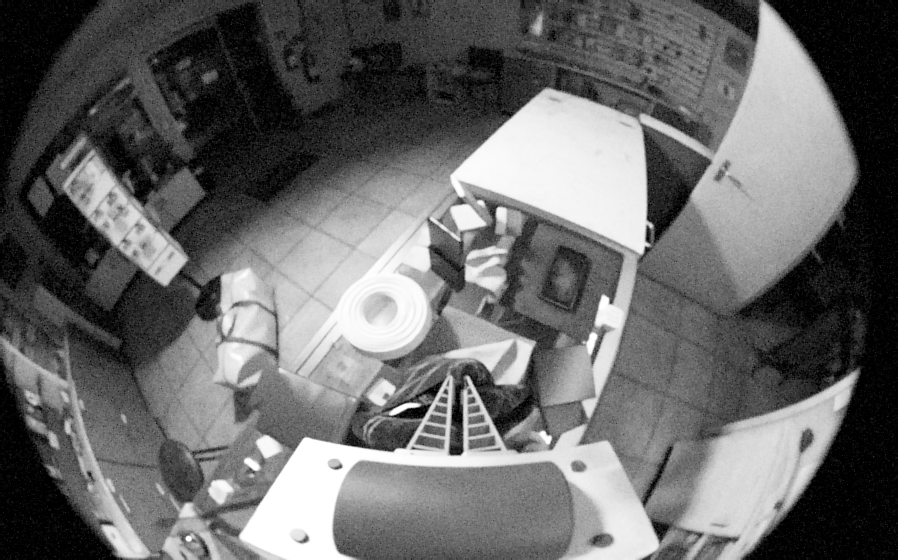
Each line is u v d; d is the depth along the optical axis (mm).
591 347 1348
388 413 348
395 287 503
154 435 879
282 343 1476
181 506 535
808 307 975
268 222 2087
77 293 977
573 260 561
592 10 1436
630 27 1358
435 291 1062
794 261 582
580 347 425
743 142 547
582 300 517
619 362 1274
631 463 923
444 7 2192
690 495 463
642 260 1501
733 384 986
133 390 1073
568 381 394
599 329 1402
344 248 1853
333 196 2187
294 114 3030
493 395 230
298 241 1928
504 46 2391
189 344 1467
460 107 3076
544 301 524
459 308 1015
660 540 466
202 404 1221
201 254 1963
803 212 395
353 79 3744
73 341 646
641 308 1440
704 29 745
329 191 2233
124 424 679
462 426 206
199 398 1242
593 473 66
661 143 1005
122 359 1202
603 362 449
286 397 253
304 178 2396
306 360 498
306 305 1617
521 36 2170
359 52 3198
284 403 249
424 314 466
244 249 1937
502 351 448
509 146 848
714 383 1045
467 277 569
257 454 1076
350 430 219
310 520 51
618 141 891
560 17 1712
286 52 2404
